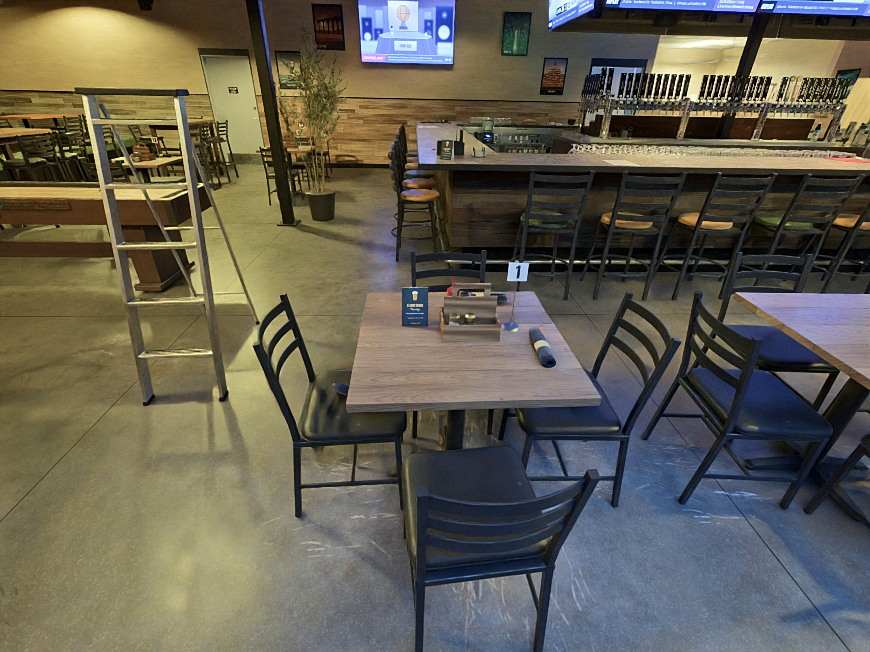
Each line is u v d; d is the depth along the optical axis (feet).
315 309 10.762
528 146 24.610
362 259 14.078
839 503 5.765
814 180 10.044
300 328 9.880
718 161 11.654
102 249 11.652
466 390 4.029
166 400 7.499
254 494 5.786
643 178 9.784
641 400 4.781
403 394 3.957
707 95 17.430
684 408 7.581
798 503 5.828
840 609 4.616
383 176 28.376
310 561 4.974
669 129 19.433
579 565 4.994
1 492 5.735
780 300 6.006
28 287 11.603
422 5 26.011
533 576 4.869
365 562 4.976
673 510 5.690
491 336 4.795
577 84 29.227
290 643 4.230
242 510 5.561
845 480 6.200
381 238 16.168
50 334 9.422
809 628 4.443
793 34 19.581
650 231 10.740
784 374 8.592
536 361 4.496
